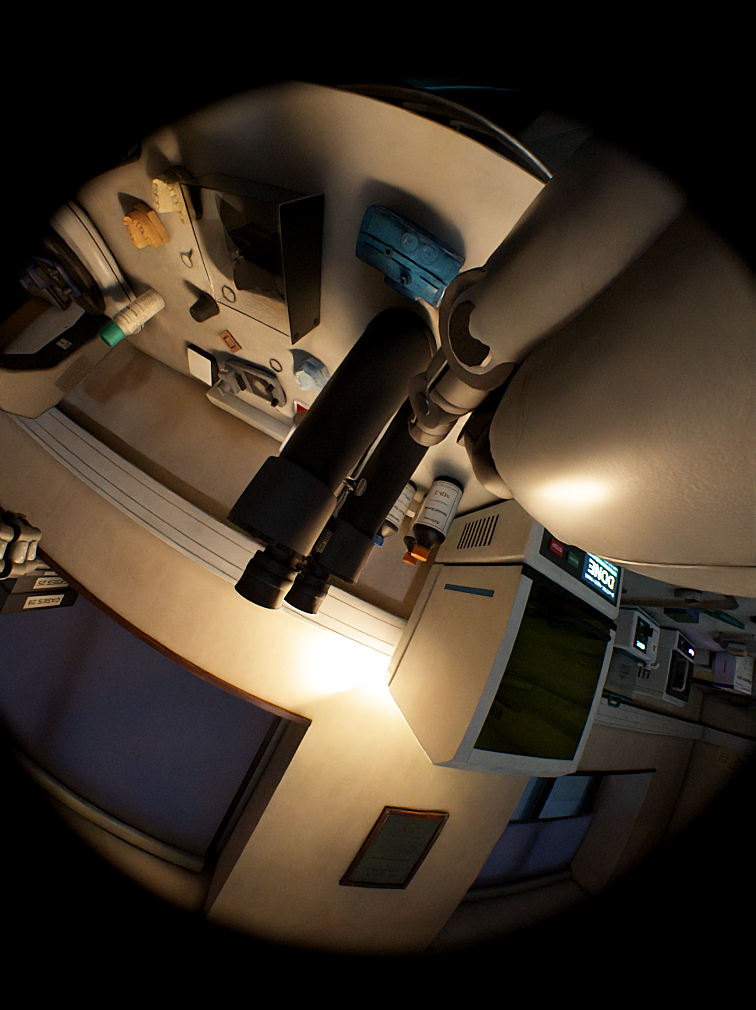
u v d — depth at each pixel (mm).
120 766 475
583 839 860
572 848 808
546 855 764
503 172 100
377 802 507
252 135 106
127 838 377
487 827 554
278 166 131
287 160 126
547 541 347
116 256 261
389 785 529
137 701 561
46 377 299
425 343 244
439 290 183
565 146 274
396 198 140
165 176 127
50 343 311
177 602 504
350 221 169
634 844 684
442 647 397
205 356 462
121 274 288
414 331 234
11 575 102
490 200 120
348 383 205
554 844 792
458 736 255
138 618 465
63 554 427
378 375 214
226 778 579
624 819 774
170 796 500
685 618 436
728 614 361
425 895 437
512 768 253
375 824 481
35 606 396
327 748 518
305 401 492
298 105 84
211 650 503
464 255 165
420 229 152
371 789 515
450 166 108
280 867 383
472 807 564
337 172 131
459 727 263
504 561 378
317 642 580
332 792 488
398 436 333
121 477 470
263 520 161
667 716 882
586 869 709
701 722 1051
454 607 432
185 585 519
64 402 486
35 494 421
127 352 577
